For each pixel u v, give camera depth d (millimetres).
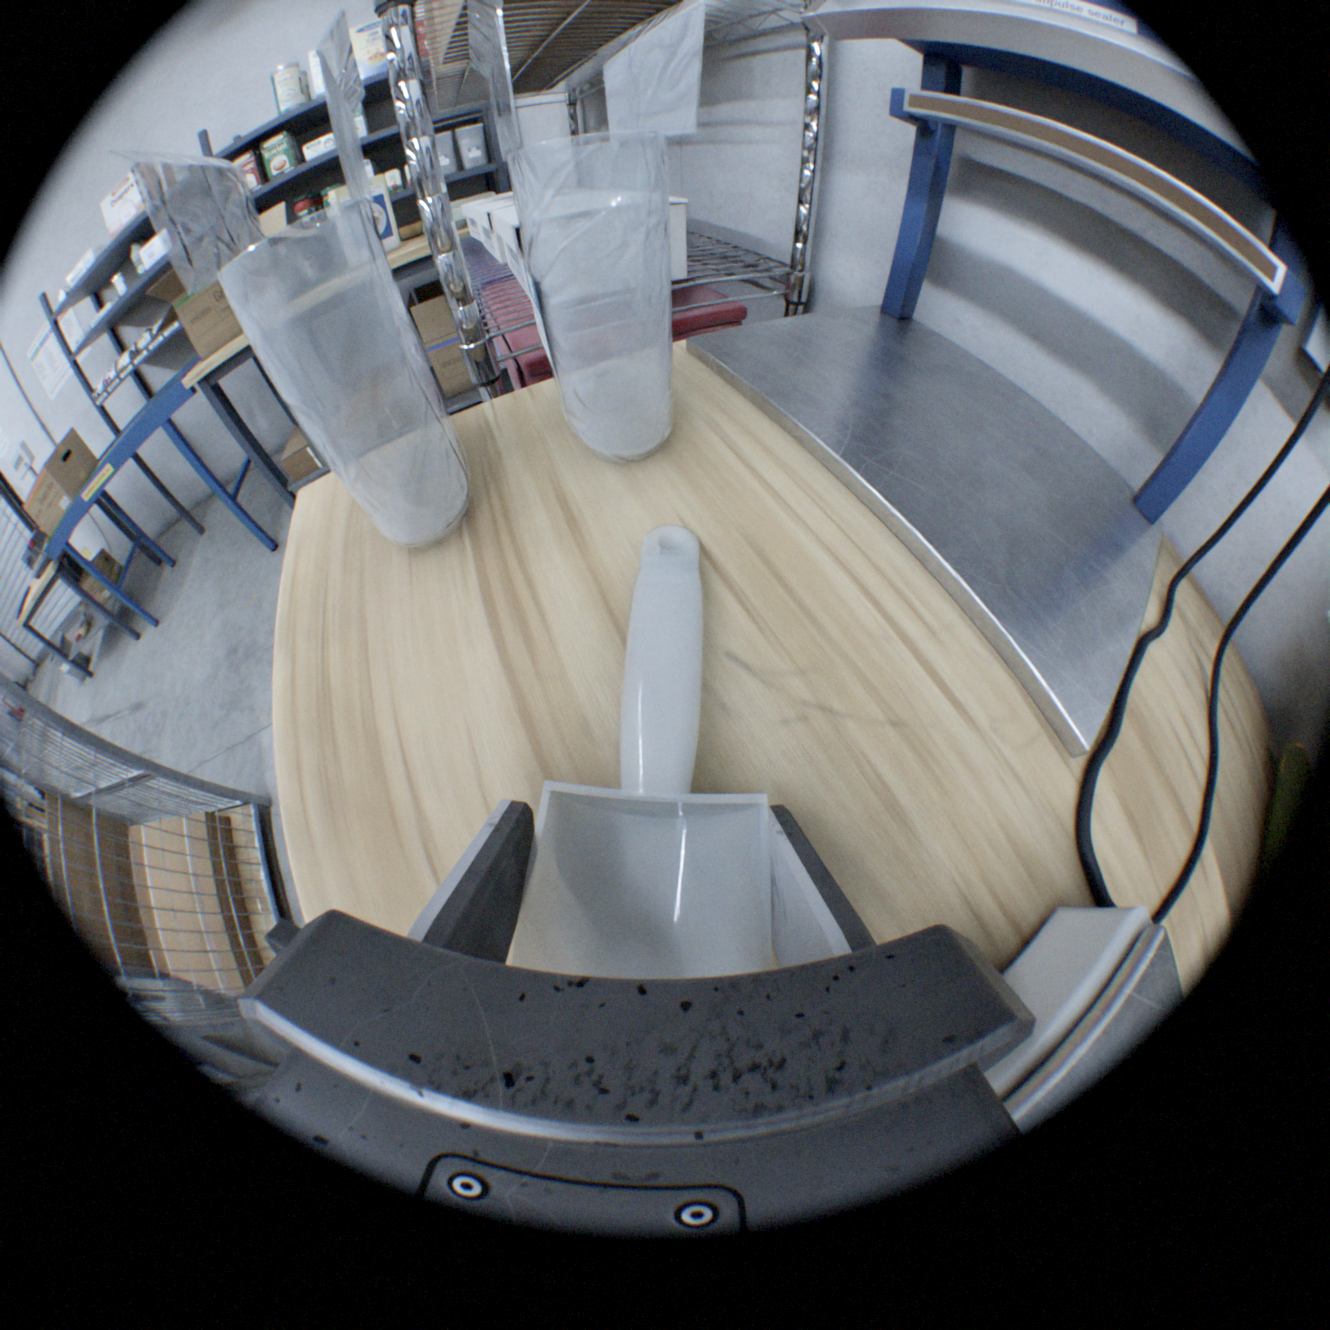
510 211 374
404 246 988
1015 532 153
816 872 60
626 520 184
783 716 126
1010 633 122
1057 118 90
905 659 134
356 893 82
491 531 183
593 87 578
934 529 157
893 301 302
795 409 213
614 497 193
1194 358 92
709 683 136
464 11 142
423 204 209
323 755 114
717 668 139
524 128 1060
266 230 755
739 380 238
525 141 1117
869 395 223
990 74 106
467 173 1125
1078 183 114
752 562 166
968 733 112
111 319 507
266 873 500
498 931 53
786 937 55
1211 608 105
